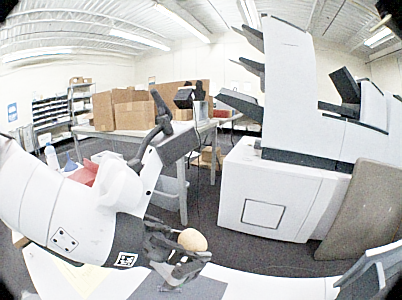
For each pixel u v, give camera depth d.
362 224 0.441
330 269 0.496
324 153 0.653
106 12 1.824
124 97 1.101
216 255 0.832
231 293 0.196
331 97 2.936
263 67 0.747
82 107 3.572
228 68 4.101
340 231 0.529
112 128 1.038
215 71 4.309
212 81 4.466
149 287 0.201
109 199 0.079
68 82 3.211
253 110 0.861
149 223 0.165
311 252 0.702
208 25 3.350
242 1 1.530
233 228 0.987
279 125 0.741
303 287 0.165
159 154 0.123
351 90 0.541
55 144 3.255
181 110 1.004
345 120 0.535
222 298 0.187
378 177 0.377
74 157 2.445
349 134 0.541
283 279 0.203
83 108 3.917
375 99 0.376
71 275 0.163
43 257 0.159
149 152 0.125
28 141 2.059
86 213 0.082
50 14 0.777
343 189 0.595
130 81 5.698
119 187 0.080
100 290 0.162
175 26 3.363
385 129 0.372
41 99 2.318
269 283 0.203
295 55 0.568
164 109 0.130
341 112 0.615
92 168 0.645
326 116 0.593
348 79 0.509
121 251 0.092
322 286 0.144
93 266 0.215
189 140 0.138
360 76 2.109
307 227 0.719
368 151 0.483
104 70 4.377
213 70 4.324
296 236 0.773
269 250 0.820
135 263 0.101
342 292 0.068
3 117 1.212
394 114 0.283
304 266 0.614
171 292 0.197
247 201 0.867
